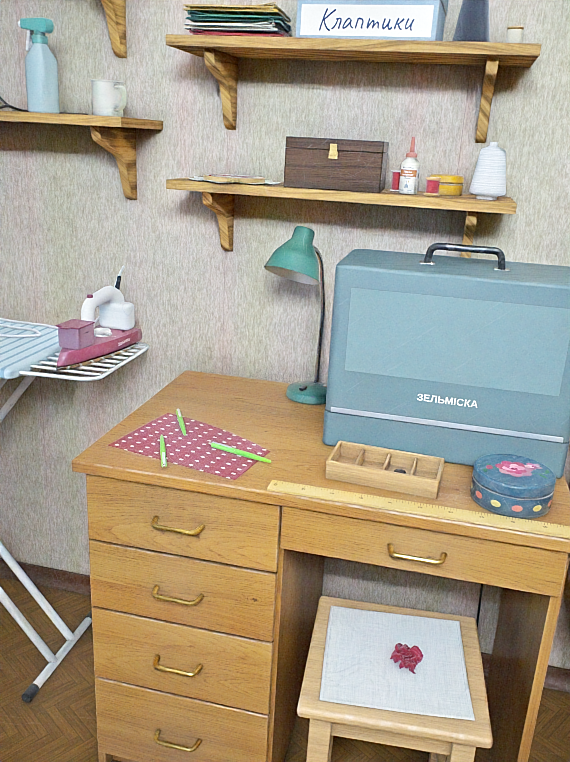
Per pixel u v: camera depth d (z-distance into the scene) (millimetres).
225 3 1548
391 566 1210
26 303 1891
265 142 1618
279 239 1679
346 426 1376
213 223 1705
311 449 1380
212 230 1711
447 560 1181
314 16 1346
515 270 1330
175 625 1358
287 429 1469
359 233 1631
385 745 1650
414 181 1440
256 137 1619
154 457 1308
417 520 1156
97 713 1477
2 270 1878
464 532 1144
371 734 1198
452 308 1258
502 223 1553
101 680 1446
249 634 1323
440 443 1341
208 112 1627
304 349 1749
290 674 1532
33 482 2068
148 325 1828
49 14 1644
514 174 1517
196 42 1394
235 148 1638
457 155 1532
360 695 1200
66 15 1635
